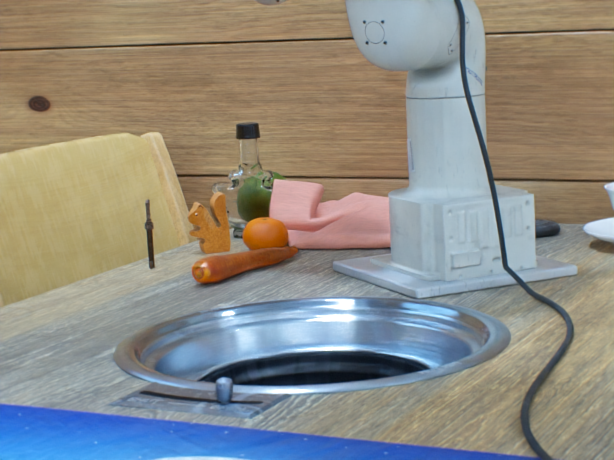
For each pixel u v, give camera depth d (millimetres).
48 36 2108
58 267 1750
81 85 2096
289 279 1540
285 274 1568
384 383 1113
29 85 2137
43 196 1761
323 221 1761
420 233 1450
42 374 1203
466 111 1466
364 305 1407
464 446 962
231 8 1968
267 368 1362
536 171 1814
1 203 1683
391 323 1381
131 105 2064
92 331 1348
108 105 2081
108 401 1113
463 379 1122
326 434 1003
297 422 1034
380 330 1387
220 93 1996
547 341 1225
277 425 1030
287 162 1967
